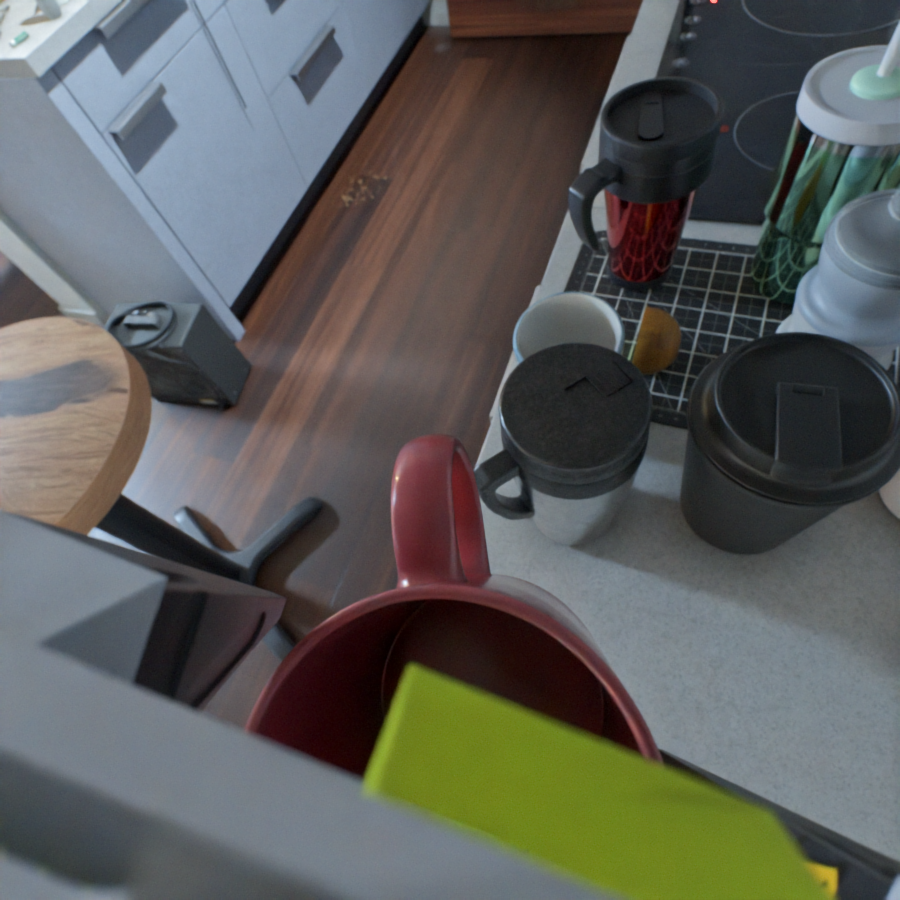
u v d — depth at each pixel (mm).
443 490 125
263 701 109
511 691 188
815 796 337
